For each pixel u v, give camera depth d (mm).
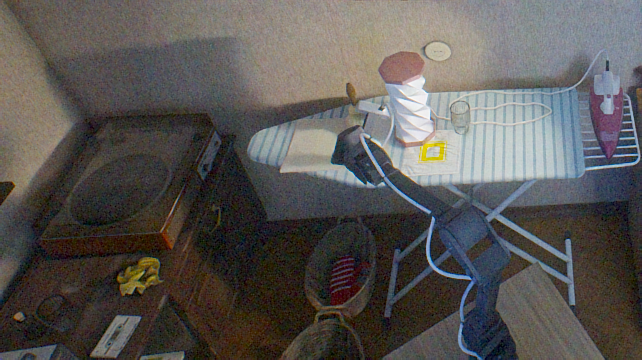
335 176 1894
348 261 2533
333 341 2272
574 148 1974
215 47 2105
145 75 2159
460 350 1684
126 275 1889
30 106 2024
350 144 1634
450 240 1292
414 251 2647
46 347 1627
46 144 2080
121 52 2093
